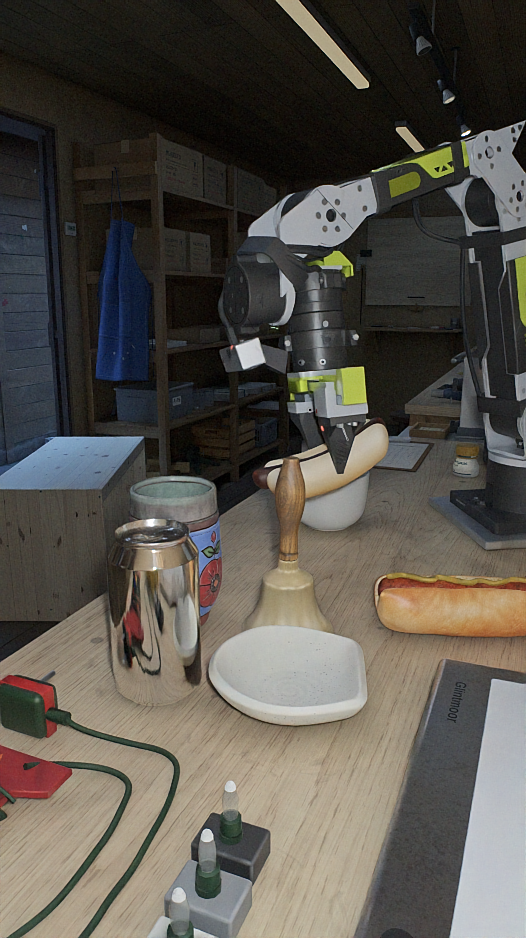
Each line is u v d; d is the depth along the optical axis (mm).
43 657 551
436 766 390
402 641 579
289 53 2921
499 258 754
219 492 4202
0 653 2288
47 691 444
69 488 2405
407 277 5982
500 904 297
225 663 495
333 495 817
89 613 629
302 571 581
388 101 3645
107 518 2747
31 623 2504
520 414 802
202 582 571
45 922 312
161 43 2798
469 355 830
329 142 4648
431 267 5885
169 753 429
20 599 2498
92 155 3509
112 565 463
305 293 650
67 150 3325
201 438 4555
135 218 3931
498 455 851
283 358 665
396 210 5917
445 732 421
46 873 340
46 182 3303
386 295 6088
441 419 2102
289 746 442
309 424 724
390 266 6018
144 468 3321
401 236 5925
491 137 691
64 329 3446
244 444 4677
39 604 2503
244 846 340
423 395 2305
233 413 4317
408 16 2511
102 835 366
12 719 449
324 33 2567
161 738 450
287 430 5284
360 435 674
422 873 316
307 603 569
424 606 564
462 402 1514
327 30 2587
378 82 3317
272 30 2661
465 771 385
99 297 3490
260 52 2910
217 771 418
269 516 909
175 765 418
